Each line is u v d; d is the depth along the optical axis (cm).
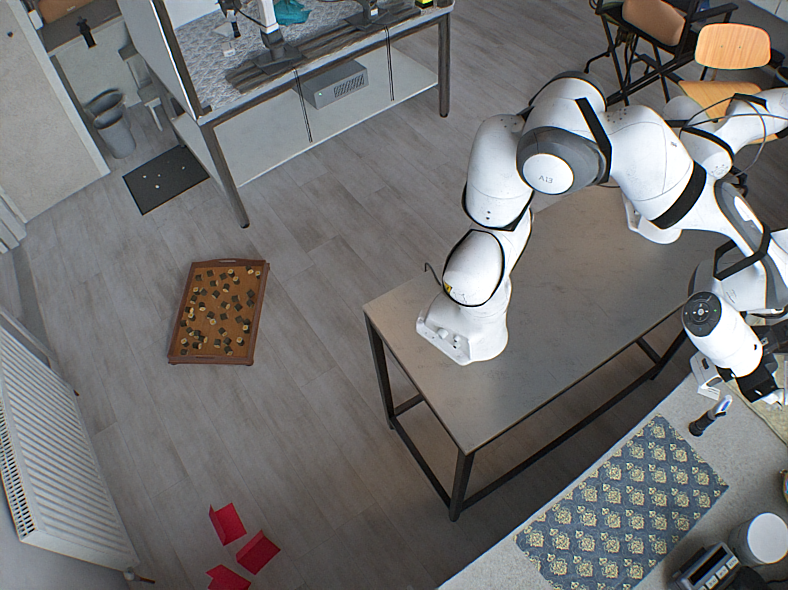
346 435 208.0
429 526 186.7
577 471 194.5
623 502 103.1
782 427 108.0
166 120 330.5
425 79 296.6
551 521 102.3
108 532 159.8
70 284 258.0
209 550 183.7
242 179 258.0
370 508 191.5
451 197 275.4
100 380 225.6
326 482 197.7
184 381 224.0
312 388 219.9
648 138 65.2
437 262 252.6
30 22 214.5
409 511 190.2
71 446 173.4
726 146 109.7
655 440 110.0
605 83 328.4
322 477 198.8
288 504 193.3
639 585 93.4
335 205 276.5
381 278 249.1
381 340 149.4
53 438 162.8
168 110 286.4
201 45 245.7
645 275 137.2
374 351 152.8
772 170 280.2
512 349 127.4
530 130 68.7
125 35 306.3
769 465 103.9
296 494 195.4
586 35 363.8
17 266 267.8
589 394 211.7
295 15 248.6
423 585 174.9
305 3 262.4
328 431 209.2
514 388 121.8
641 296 133.6
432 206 272.5
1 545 109.6
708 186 68.6
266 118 284.5
